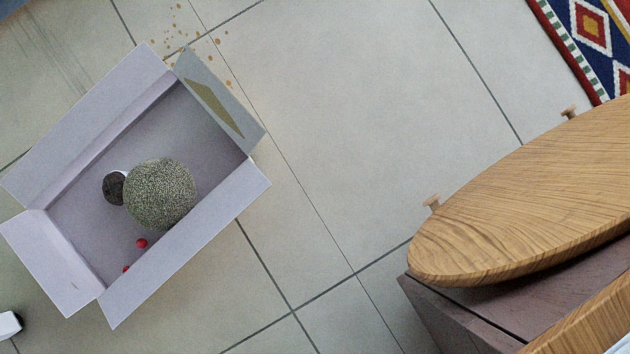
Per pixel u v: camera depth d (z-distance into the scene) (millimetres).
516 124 1234
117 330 1206
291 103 1239
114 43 1252
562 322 430
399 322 1204
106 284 1211
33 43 1255
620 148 683
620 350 409
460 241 736
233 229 1221
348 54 1247
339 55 1247
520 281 607
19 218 1097
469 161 1228
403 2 1255
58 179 1138
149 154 1232
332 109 1238
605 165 664
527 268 564
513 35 1249
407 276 1080
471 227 762
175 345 1203
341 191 1225
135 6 1259
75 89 1245
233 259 1216
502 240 651
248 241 1219
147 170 1091
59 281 1077
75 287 1091
